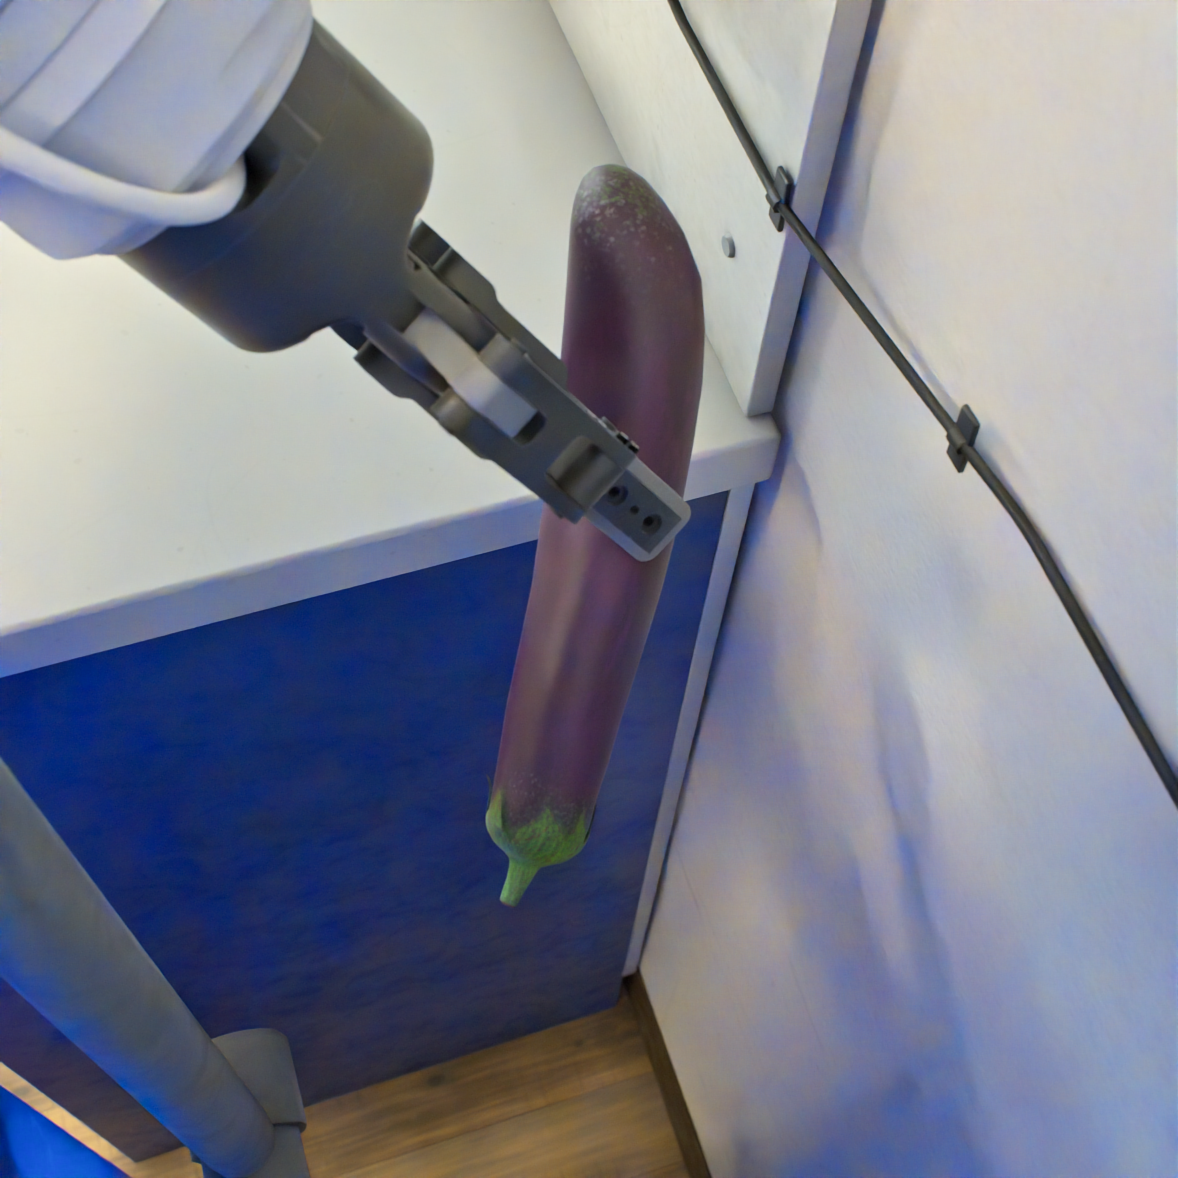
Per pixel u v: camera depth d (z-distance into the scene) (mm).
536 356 390
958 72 394
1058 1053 492
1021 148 374
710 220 564
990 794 492
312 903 884
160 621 551
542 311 609
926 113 416
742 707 755
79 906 382
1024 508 420
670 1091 1268
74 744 632
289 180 334
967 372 432
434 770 777
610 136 662
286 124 330
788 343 550
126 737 642
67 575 537
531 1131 1301
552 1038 1342
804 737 669
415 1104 1309
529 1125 1304
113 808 695
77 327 595
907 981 619
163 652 593
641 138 621
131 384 582
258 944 914
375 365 385
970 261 414
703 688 799
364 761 740
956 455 435
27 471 559
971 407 435
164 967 896
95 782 667
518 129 662
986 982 537
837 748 629
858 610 564
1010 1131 551
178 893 806
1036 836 467
